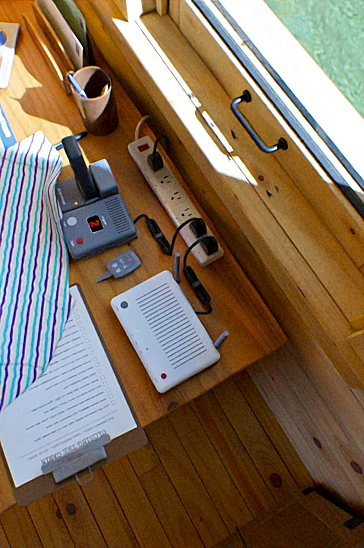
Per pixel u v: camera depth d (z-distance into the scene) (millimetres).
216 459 1366
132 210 817
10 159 847
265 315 753
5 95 900
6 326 734
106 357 725
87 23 1062
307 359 817
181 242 796
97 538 1295
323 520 995
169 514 1317
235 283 772
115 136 869
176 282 742
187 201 790
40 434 687
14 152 852
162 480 1346
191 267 781
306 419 1086
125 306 721
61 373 717
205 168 730
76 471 663
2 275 770
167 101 684
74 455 675
